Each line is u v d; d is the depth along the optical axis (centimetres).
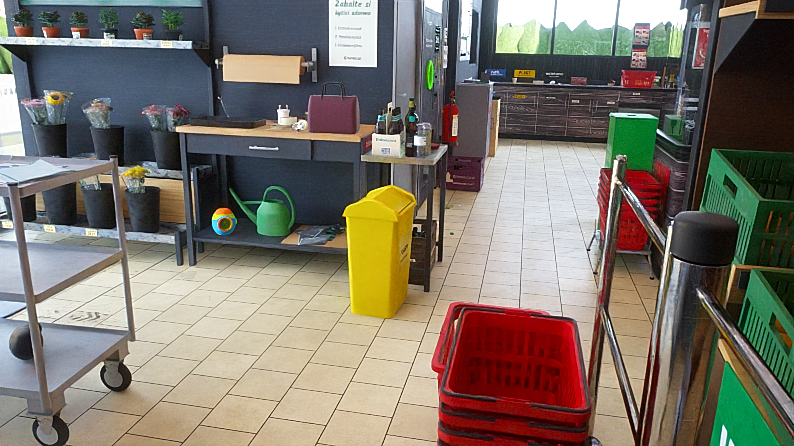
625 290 350.2
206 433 211.8
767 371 68.8
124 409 224.6
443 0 549.5
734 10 151.6
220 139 347.3
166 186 387.6
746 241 140.5
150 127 411.5
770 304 122.5
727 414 79.7
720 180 159.4
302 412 225.4
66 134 414.4
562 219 497.2
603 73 942.3
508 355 165.8
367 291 303.9
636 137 398.6
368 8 360.7
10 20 412.2
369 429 216.3
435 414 226.2
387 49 365.5
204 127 347.7
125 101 410.2
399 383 246.6
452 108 580.0
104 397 231.8
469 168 582.9
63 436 198.9
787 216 133.4
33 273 204.4
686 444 101.5
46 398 189.4
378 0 359.2
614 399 239.0
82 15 389.4
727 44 158.7
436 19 520.9
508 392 167.3
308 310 313.1
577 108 920.2
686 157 343.7
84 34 386.5
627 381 149.3
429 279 338.3
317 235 371.6
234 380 245.8
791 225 133.9
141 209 371.3
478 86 696.9
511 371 166.3
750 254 137.6
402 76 414.1
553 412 120.5
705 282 93.8
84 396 232.2
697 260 93.3
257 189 407.1
